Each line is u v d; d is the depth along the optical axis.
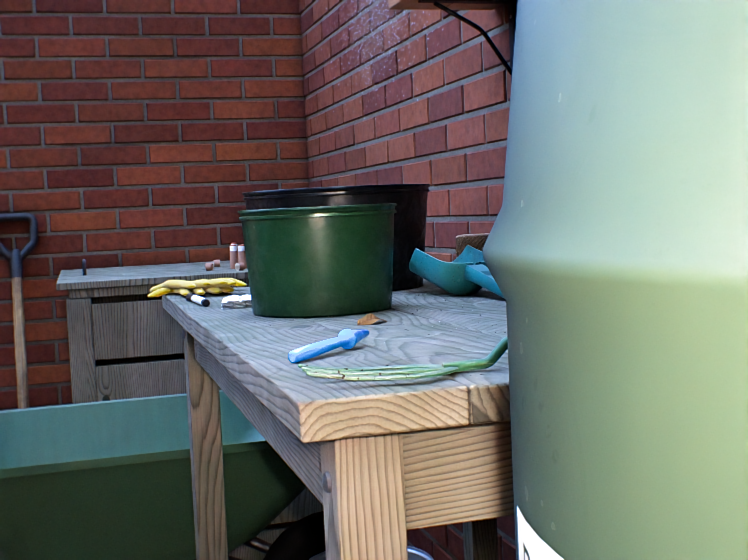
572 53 0.334
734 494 0.269
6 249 3.196
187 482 1.897
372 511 0.730
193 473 1.744
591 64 0.320
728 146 0.264
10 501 1.813
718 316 0.263
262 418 1.088
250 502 1.956
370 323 1.124
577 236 0.316
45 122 3.258
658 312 0.283
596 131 0.316
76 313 2.558
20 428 2.320
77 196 3.294
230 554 2.692
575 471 0.337
